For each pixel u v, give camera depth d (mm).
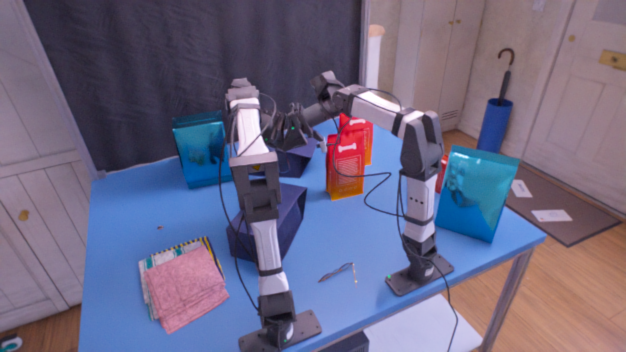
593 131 2487
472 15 2964
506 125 2974
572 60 2489
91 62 1337
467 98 3409
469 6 2907
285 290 811
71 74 1333
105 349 883
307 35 1641
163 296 953
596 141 2486
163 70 1454
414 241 937
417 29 2872
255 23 1515
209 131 1275
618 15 2202
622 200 2435
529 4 2650
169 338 899
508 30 2853
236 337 893
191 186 1429
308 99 1809
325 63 1743
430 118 814
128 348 882
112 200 1395
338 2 1614
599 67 2352
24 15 1162
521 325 1822
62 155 1622
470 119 3443
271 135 998
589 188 2612
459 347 1508
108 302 998
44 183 1651
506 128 3107
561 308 1891
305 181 1440
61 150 1621
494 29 2962
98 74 1364
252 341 871
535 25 2651
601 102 2395
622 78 2253
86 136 1453
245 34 1519
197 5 1391
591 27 2333
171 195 1404
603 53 2306
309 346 873
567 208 2530
